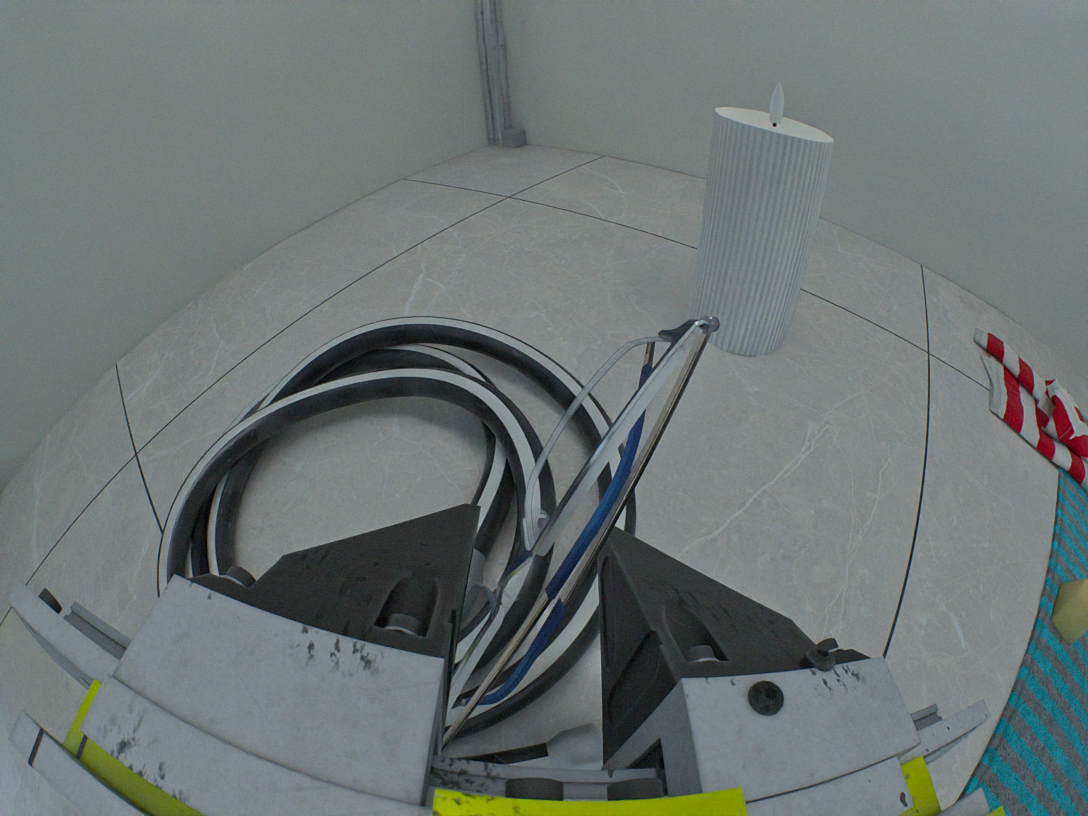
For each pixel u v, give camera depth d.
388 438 0.253
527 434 0.208
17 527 0.192
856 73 0.304
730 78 0.407
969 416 0.237
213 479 0.202
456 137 0.612
